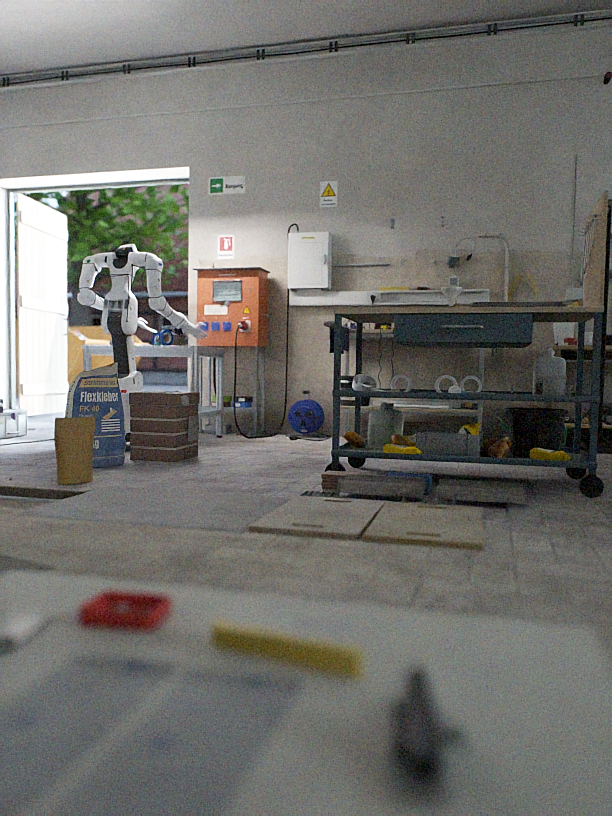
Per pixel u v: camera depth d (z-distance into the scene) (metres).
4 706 0.804
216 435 5.665
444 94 5.386
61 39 5.654
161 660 0.941
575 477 3.565
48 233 7.485
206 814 0.613
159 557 1.955
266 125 5.768
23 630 1.024
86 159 6.214
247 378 5.927
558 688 0.874
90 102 6.174
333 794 0.646
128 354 4.795
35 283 7.273
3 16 5.298
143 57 5.956
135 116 6.047
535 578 1.811
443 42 5.319
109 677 0.886
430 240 5.472
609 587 1.744
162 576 1.776
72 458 3.168
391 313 3.209
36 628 1.045
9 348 6.888
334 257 5.676
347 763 0.698
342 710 0.808
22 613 1.116
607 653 1.328
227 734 0.750
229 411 5.985
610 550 2.117
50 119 6.287
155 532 2.255
